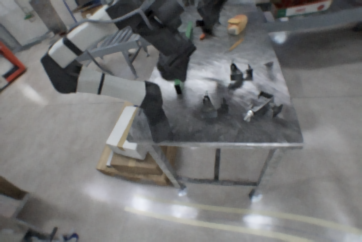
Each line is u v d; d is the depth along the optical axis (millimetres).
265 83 626
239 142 511
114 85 501
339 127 1151
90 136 1854
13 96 3363
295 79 1559
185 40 434
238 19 895
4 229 812
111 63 2818
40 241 935
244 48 800
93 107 2177
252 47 789
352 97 1270
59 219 1306
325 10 1320
